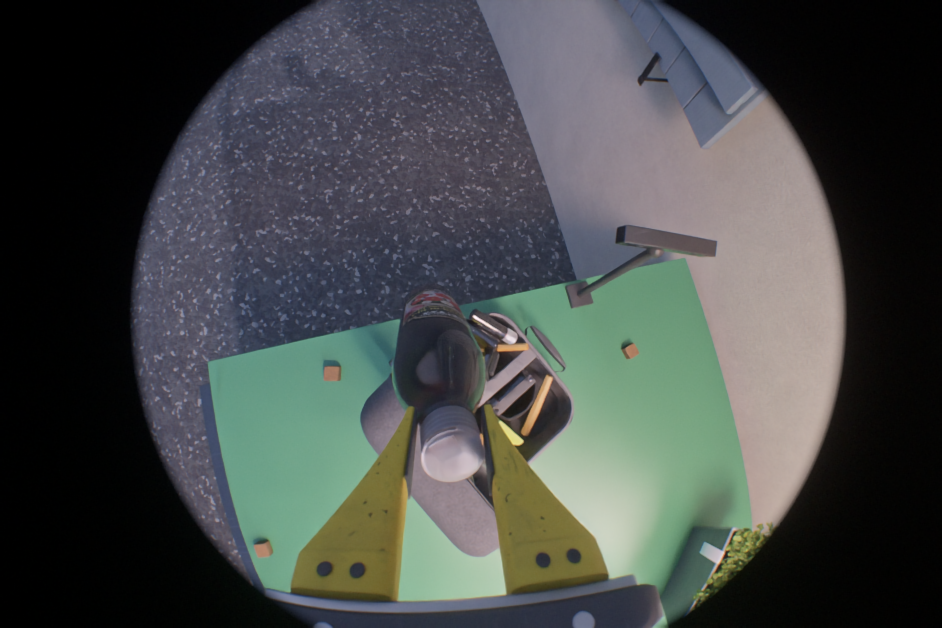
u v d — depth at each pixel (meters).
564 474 0.701
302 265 1.443
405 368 0.172
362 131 1.625
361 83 1.686
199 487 1.174
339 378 0.658
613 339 0.783
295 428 0.635
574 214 1.510
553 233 1.672
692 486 0.740
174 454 1.178
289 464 0.619
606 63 1.011
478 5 1.983
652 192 0.989
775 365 0.697
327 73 1.670
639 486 0.721
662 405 0.770
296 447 0.628
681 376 0.793
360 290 1.463
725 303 0.816
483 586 0.627
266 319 1.371
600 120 1.141
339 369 0.658
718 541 0.601
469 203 1.633
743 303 0.760
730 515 0.740
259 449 0.614
